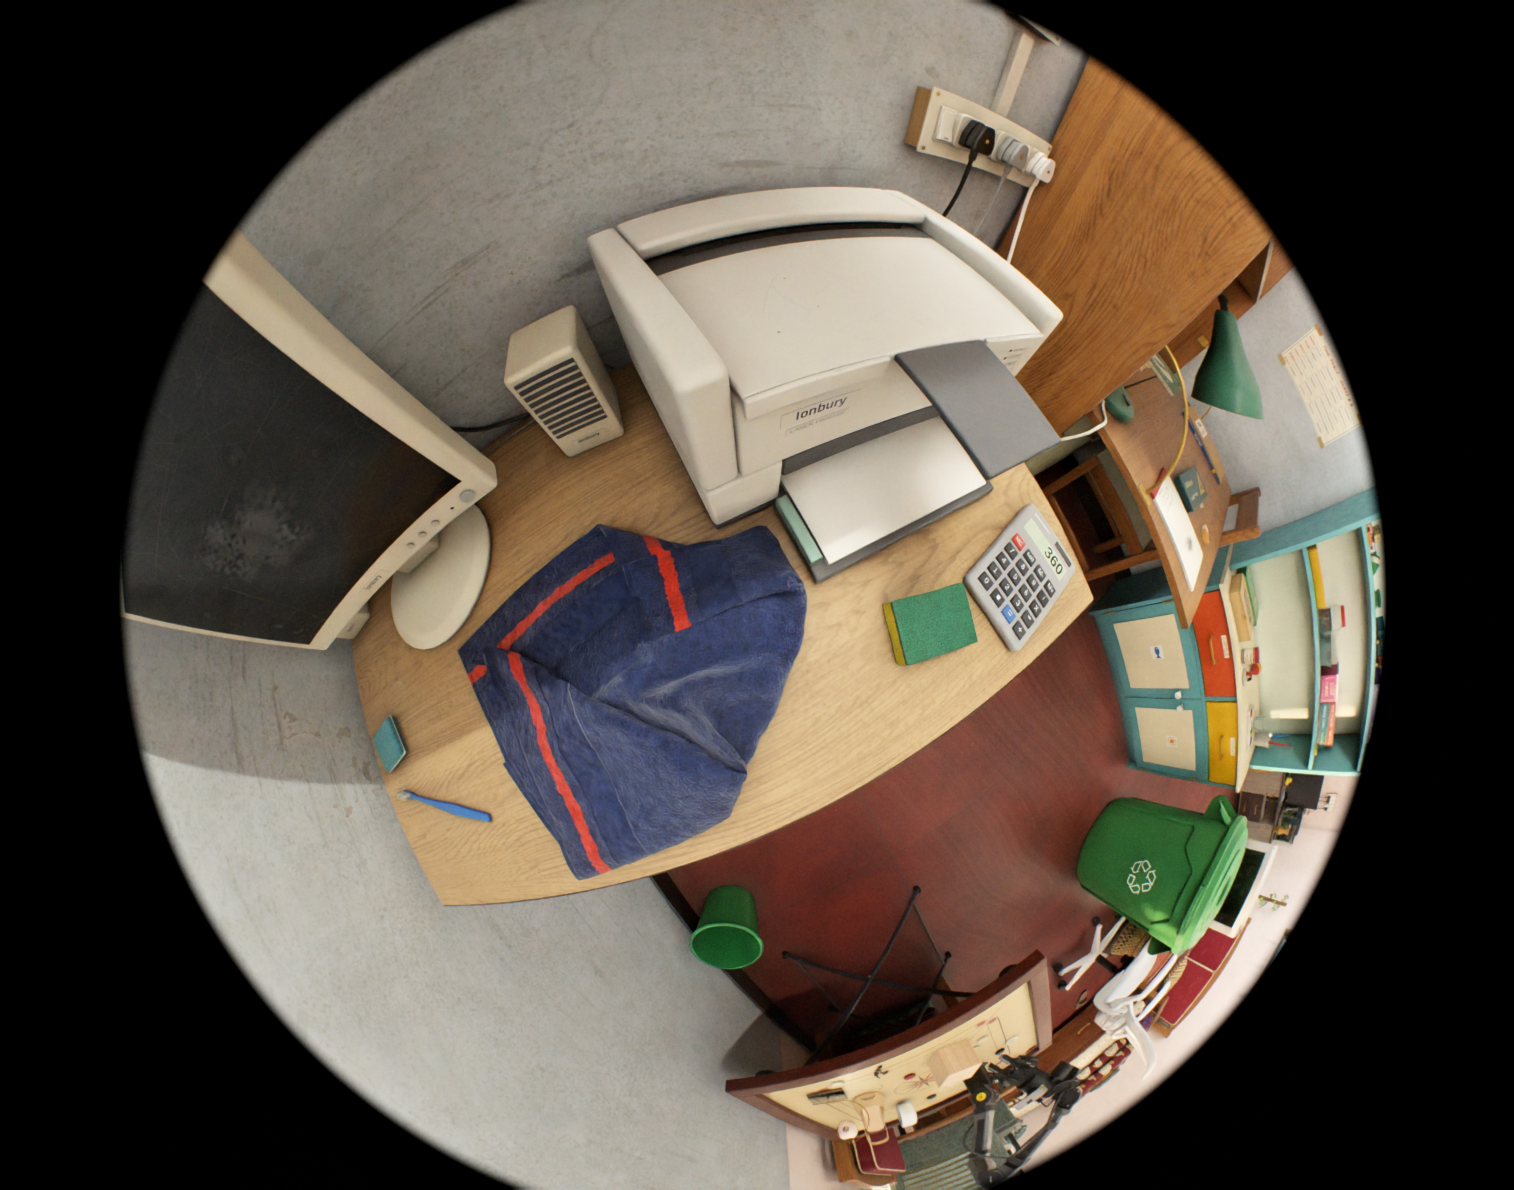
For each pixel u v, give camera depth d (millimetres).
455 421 291
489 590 310
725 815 248
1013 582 290
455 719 285
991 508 320
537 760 263
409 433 138
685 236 167
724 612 288
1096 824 832
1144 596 748
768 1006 723
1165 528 319
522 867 256
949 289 179
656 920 690
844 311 169
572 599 294
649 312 143
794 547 314
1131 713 861
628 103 73
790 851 914
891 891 871
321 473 99
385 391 106
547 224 157
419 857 246
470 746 280
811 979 753
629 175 146
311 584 144
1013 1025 244
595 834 249
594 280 241
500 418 334
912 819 922
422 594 289
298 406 58
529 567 314
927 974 769
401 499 172
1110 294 193
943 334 167
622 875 259
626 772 259
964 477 305
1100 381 301
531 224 149
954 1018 273
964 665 292
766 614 288
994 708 980
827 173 190
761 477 253
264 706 119
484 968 218
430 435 153
